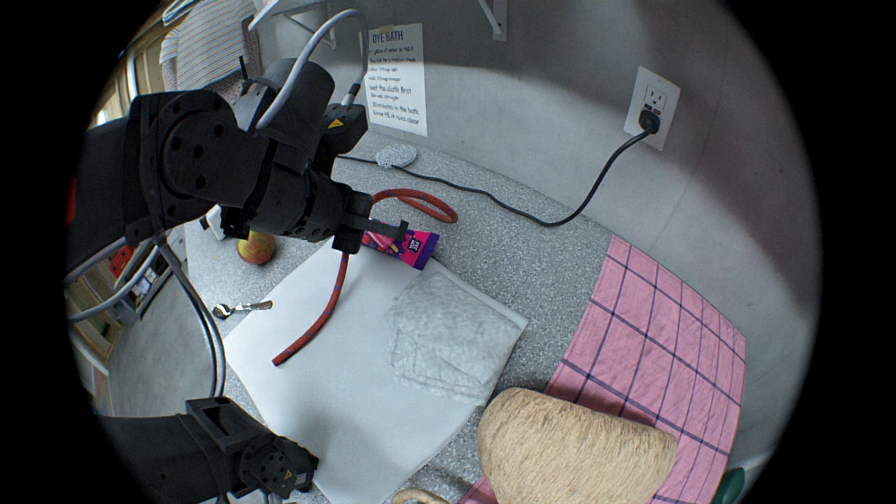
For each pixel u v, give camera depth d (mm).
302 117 127
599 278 343
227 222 123
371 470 199
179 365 976
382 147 595
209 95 58
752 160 120
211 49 414
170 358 986
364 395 254
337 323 310
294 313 317
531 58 304
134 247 1035
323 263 370
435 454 214
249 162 94
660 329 280
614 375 251
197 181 71
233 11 358
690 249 297
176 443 52
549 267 360
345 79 591
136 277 90
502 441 158
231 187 87
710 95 134
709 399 185
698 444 146
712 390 192
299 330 301
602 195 385
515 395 185
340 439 219
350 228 237
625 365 257
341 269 317
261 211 122
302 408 237
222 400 134
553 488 119
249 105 98
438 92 463
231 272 362
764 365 161
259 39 681
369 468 200
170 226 61
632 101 242
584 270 355
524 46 294
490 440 165
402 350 281
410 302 304
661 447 112
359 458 207
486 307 293
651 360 254
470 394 248
